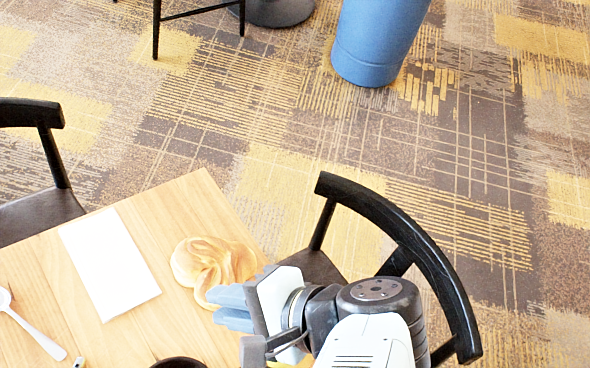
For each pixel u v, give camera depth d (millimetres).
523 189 2212
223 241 957
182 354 874
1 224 1260
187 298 930
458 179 2191
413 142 2278
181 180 1075
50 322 873
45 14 2380
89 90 2163
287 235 1904
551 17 2987
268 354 477
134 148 2028
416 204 2081
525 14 2971
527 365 1760
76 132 2030
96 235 970
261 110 2251
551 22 2959
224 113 2208
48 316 879
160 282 940
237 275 931
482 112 2454
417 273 1897
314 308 507
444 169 2212
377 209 1136
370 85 2409
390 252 1931
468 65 2641
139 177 1954
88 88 2169
